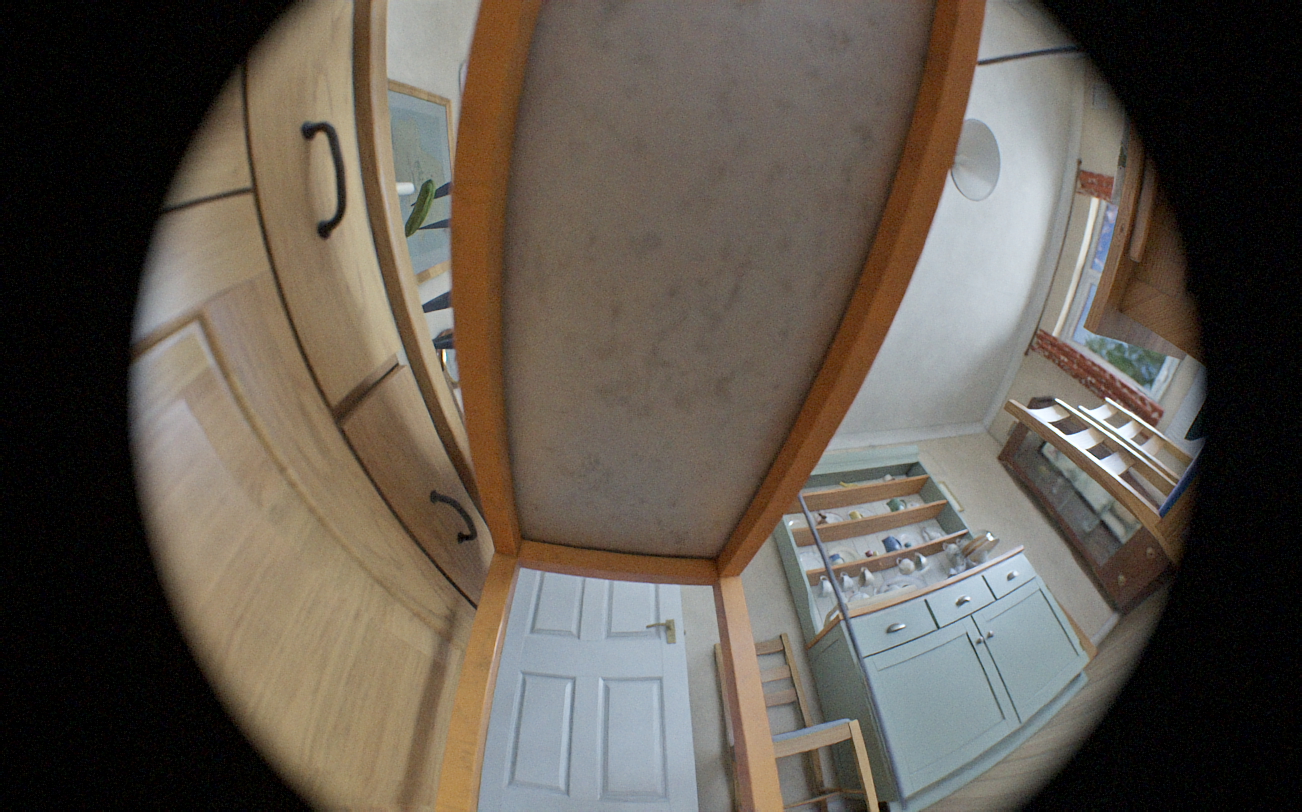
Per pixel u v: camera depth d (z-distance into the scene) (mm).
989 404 2588
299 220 160
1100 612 876
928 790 466
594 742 910
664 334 308
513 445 372
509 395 334
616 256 266
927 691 749
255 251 123
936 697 718
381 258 290
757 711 321
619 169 227
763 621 1490
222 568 87
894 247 232
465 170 185
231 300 109
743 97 197
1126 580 770
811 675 1218
